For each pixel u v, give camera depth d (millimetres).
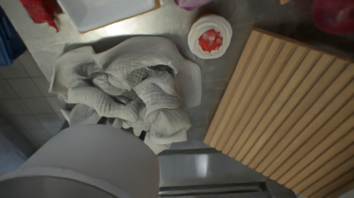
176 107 306
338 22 236
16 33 1006
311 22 298
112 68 283
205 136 466
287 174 398
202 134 485
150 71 311
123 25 292
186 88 364
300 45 265
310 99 296
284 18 293
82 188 62
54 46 311
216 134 437
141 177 96
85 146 94
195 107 418
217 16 255
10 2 265
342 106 282
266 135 371
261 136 379
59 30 293
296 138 344
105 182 67
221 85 378
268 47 289
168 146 399
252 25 299
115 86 313
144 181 96
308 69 279
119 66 279
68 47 313
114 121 348
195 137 492
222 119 404
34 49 313
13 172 66
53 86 343
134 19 286
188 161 563
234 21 293
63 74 334
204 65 345
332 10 232
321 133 316
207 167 591
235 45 321
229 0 273
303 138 337
